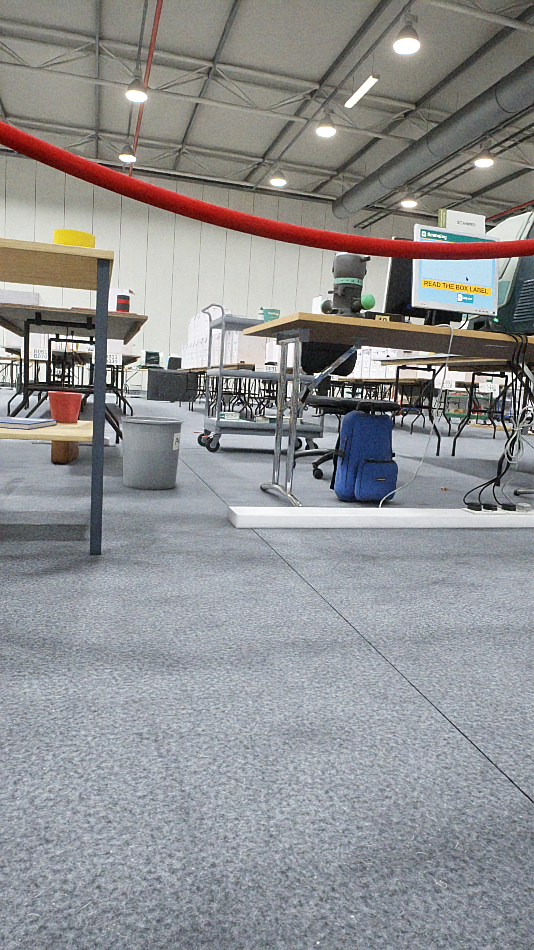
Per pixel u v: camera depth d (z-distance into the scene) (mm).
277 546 1802
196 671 984
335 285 2161
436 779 742
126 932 505
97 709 850
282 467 3624
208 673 980
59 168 1068
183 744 781
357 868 592
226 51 15239
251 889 559
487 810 689
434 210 27171
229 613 1246
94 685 916
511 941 518
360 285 2149
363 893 562
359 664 1049
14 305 2629
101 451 1552
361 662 1057
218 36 14586
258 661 1035
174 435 2615
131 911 526
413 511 2254
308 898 553
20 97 18492
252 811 665
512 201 25164
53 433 1560
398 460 4459
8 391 14105
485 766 774
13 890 538
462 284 2337
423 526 2197
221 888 558
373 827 651
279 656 1060
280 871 583
